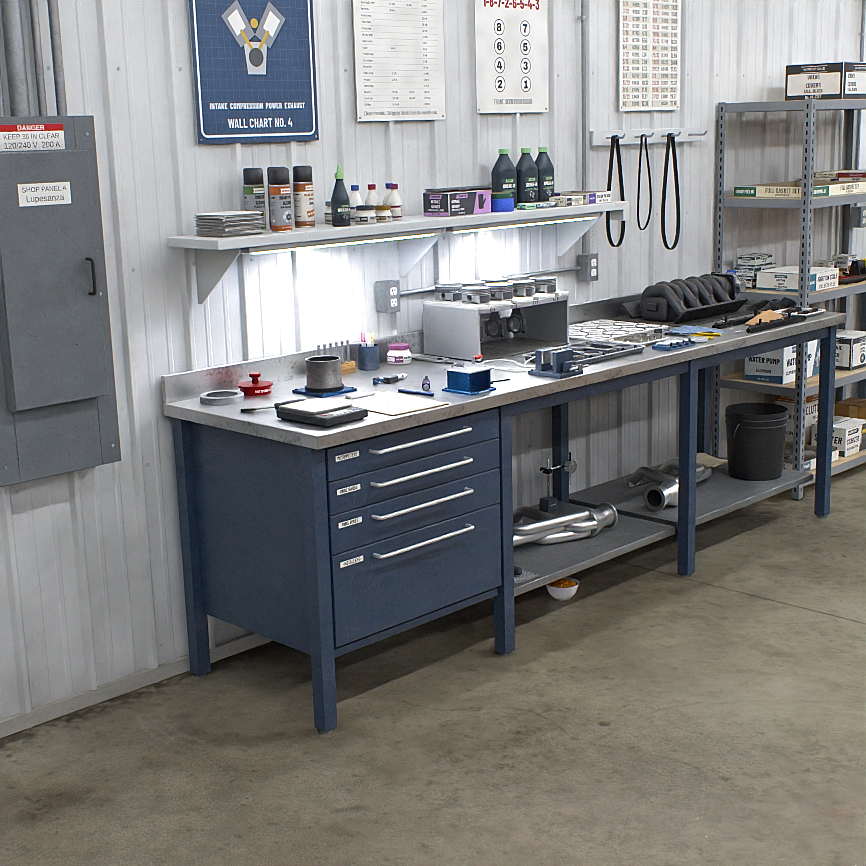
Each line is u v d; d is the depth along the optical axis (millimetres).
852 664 4390
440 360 4848
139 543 4299
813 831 3369
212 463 4209
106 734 4031
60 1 3859
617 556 5555
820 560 5432
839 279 6590
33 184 3710
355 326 4837
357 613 4000
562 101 5473
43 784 3730
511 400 4311
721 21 6184
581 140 5593
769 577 5247
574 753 3824
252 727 4051
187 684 4382
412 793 3620
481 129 5160
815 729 3931
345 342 4812
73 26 3898
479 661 4503
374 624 4058
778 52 6563
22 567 4018
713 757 3776
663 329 5495
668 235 6121
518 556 4951
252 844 3383
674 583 5210
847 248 7202
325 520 3864
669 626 4767
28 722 4081
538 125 5389
